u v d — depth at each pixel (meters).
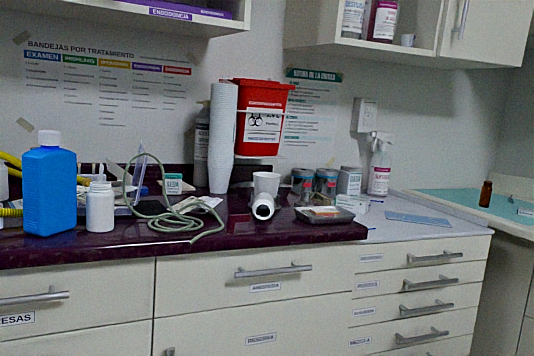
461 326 1.295
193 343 0.896
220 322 0.911
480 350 1.470
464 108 1.741
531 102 1.737
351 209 1.314
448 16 1.229
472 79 1.724
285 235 0.901
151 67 1.219
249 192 1.158
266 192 1.054
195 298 0.875
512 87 1.805
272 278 0.941
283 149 1.445
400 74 1.577
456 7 1.233
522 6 1.334
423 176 1.732
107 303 0.803
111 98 1.194
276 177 1.048
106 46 1.162
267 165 1.399
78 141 1.184
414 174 1.710
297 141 1.462
